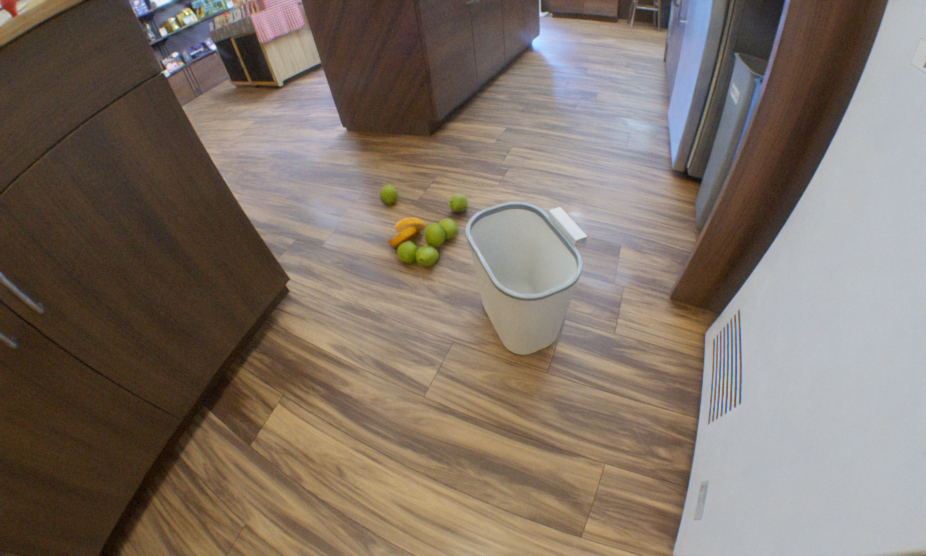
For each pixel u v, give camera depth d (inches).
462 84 59.14
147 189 19.42
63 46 10.69
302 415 28.71
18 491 11.06
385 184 50.63
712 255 25.61
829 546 6.00
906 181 6.56
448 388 29.12
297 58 100.79
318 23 48.30
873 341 7.66
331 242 43.59
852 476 6.55
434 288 36.51
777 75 13.78
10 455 11.01
